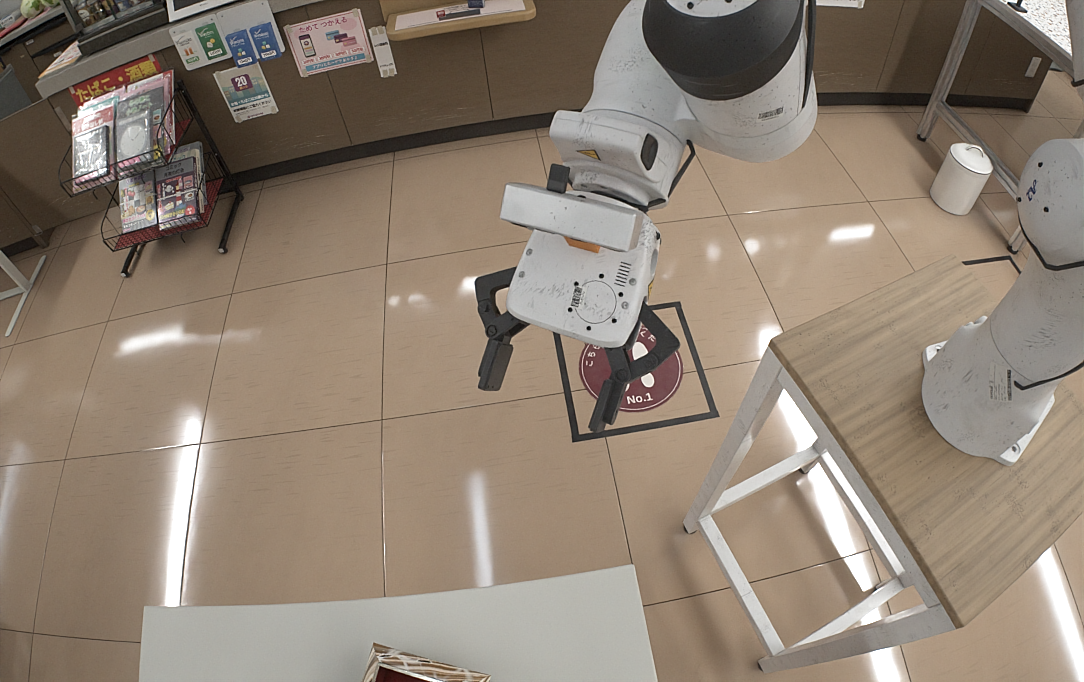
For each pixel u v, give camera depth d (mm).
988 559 491
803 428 1442
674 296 1726
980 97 2287
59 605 1235
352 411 1569
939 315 679
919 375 630
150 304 1888
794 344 671
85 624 1208
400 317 1752
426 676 475
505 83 2049
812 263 1771
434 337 1698
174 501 1428
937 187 1884
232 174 2192
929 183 1988
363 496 1421
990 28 1917
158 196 1877
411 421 1540
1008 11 1423
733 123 355
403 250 1921
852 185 1988
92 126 1621
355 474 1458
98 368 1731
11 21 2668
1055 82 2566
